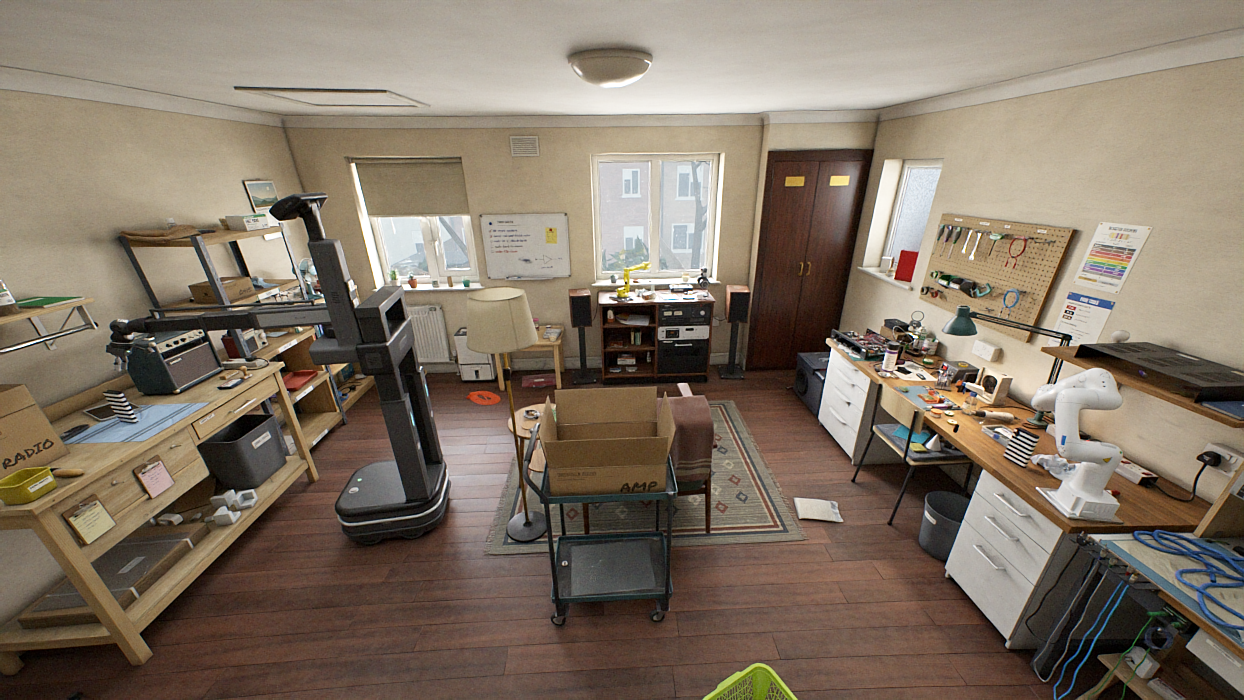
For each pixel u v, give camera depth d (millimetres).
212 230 2830
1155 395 1718
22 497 1661
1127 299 2077
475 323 2050
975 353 2836
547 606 2238
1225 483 1795
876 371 2947
